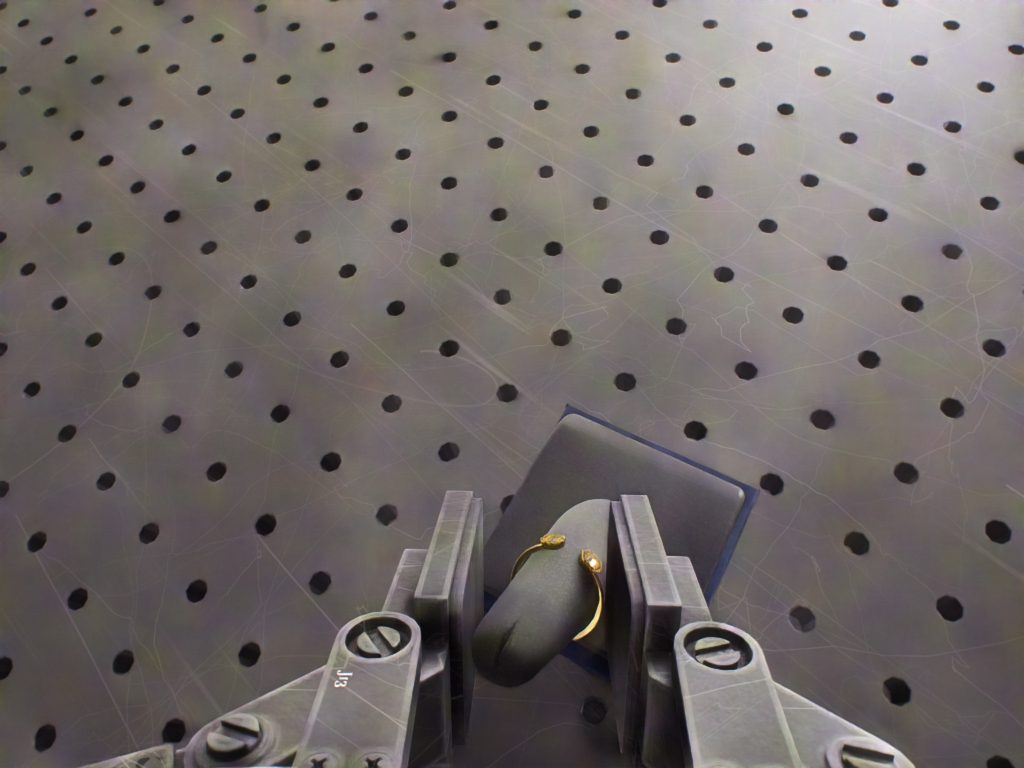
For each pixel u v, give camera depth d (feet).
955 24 0.863
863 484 0.604
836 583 0.568
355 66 0.948
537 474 0.586
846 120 0.803
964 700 0.519
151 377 0.742
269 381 0.723
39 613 0.632
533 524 0.566
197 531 0.653
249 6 1.044
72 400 0.740
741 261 0.727
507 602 0.408
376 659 0.306
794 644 0.550
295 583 0.619
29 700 0.596
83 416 0.729
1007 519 0.576
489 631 0.387
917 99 0.806
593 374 0.684
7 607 0.638
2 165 0.936
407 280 0.764
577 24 0.937
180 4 1.069
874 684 0.531
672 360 0.681
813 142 0.793
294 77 0.952
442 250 0.779
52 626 0.625
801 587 0.570
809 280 0.707
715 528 0.547
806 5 0.905
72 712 0.588
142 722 0.578
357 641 0.320
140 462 0.695
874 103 0.811
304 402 0.706
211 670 0.591
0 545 0.669
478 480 0.645
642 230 0.760
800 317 0.698
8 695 0.600
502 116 0.869
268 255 0.804
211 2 1.061
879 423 0.628
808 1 0.908
